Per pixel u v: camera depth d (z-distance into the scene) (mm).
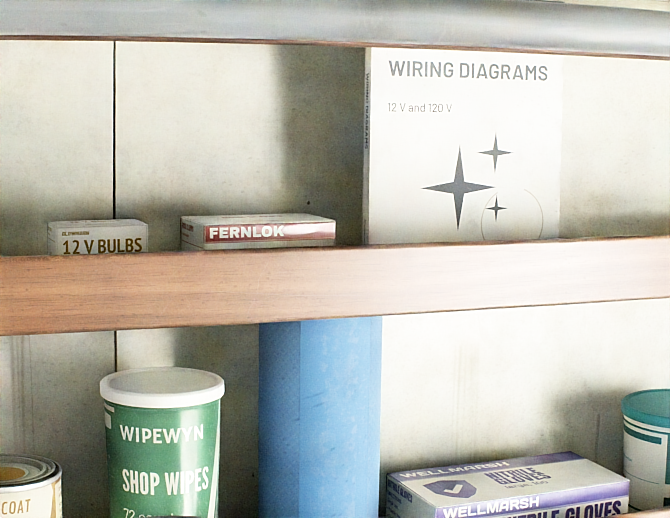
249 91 1245
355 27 437
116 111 1197
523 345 1403
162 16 410
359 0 437
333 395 1139
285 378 1147
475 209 1230
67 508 1226
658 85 1430
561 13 468
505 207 1242
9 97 1156
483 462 1346
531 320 1402
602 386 1452
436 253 1106
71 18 399
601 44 478
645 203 1443
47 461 1121
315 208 1287
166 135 1218
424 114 1196
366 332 1146
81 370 1215
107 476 1238
